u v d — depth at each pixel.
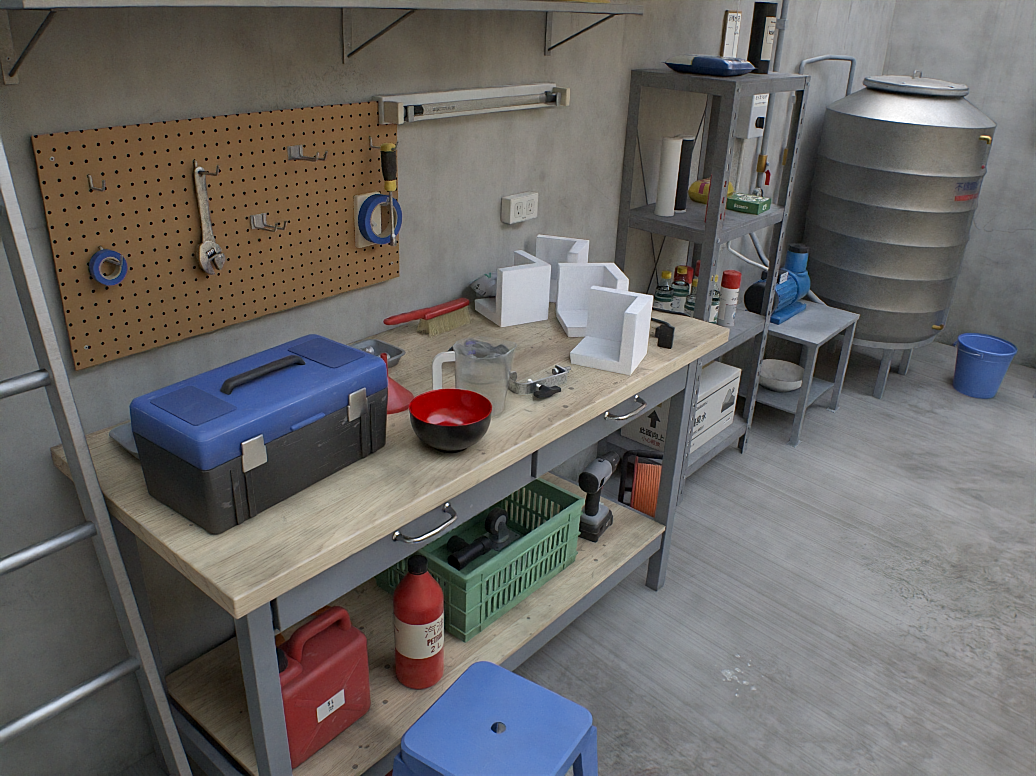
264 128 1.634
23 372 1.438
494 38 2.075
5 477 1.468
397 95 1.854
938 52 4.125
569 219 2.562
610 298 1.981
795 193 3.894
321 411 1.394
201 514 1.288
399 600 1.742
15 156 1.320
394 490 1.433
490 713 1.517
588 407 1.757
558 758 1.430
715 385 3.041
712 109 3.016
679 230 2.637
